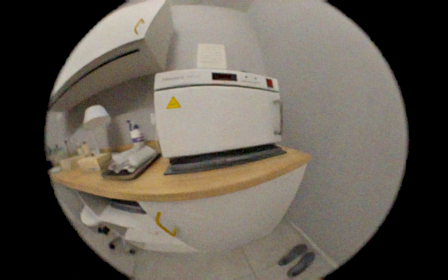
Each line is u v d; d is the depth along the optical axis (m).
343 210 0.145
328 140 0.300
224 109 0.248
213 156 0.291
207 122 0.243
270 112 0.292
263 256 0.245
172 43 0.371
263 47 0.512
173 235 0.134
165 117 0.209
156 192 0.134
